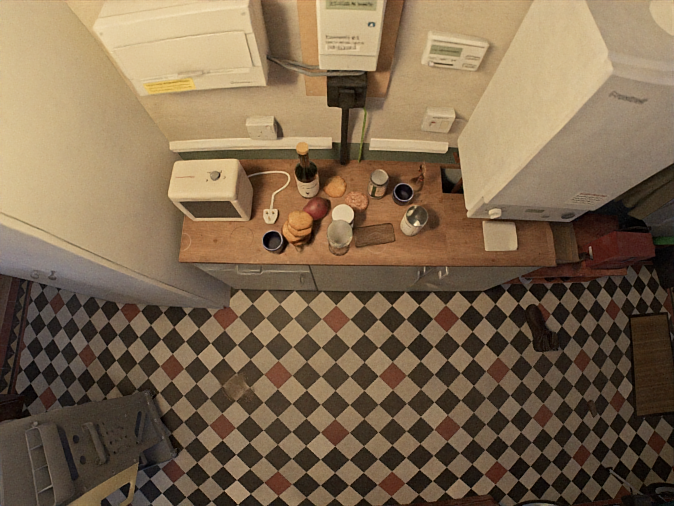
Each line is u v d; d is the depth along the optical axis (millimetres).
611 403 1824
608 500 1660
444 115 975
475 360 1897
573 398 1837
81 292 1433
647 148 581
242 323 1913
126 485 1617
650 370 1876
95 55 664
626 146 586
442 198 1277
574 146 615
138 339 1859
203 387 1809
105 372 1793
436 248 1226
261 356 1870
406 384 1854
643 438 1761
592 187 788
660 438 1762
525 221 1266
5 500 751
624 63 408
